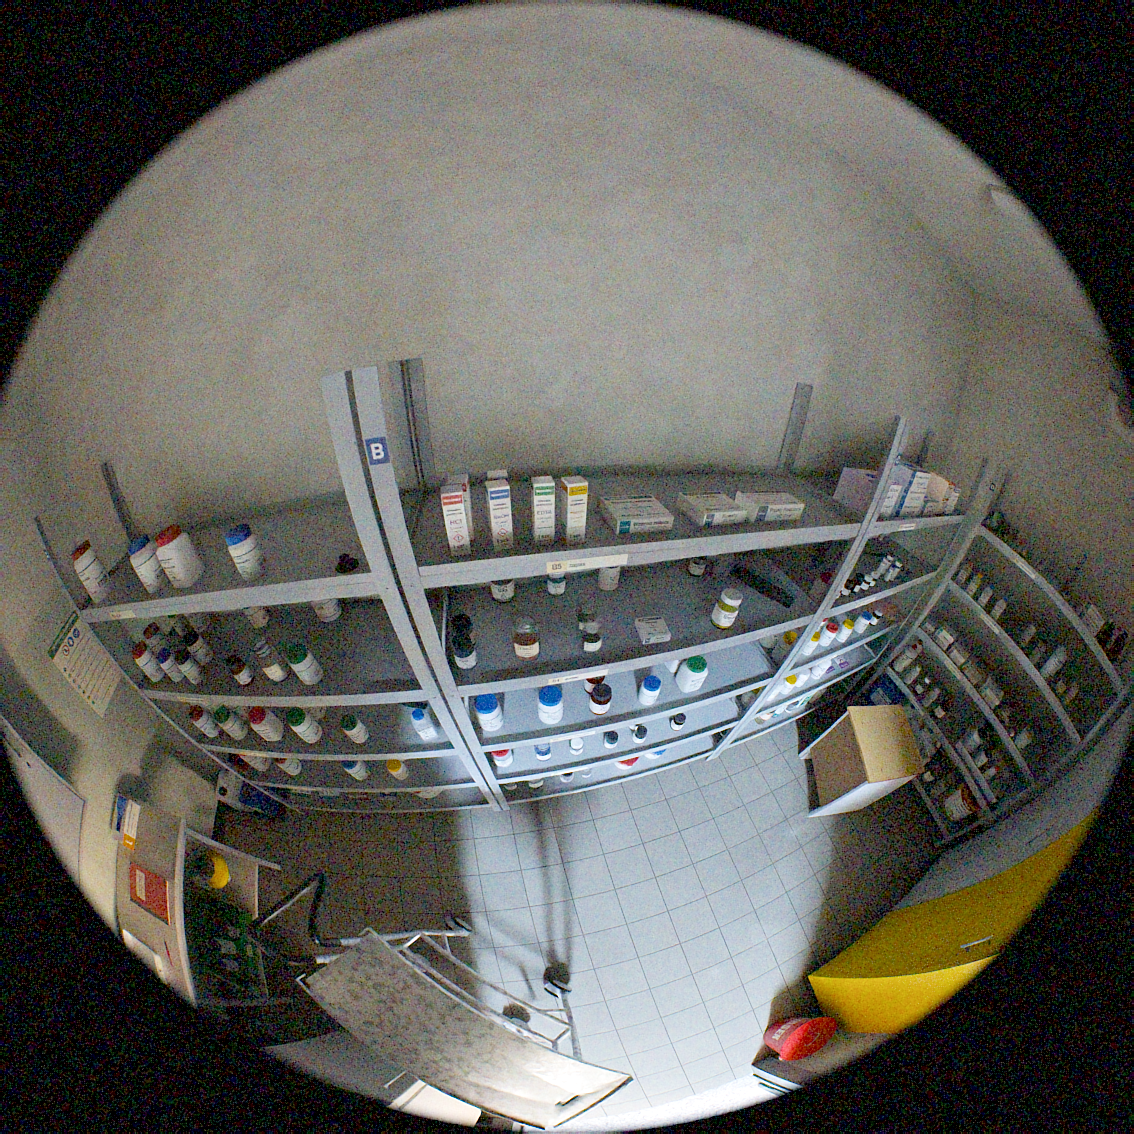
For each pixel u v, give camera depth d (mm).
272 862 941
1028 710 666
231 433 615
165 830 428
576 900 1090
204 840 577
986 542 1098
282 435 675
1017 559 726
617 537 681
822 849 1126
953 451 1235
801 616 999
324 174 295
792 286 688
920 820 1029
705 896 1056
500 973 743
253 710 835
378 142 279
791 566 1240
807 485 976
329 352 600
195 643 674
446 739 1002
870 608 1525
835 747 1336
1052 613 605
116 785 387
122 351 293
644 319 722
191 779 916
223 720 772
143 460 518
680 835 1350
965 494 1211
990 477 1004
